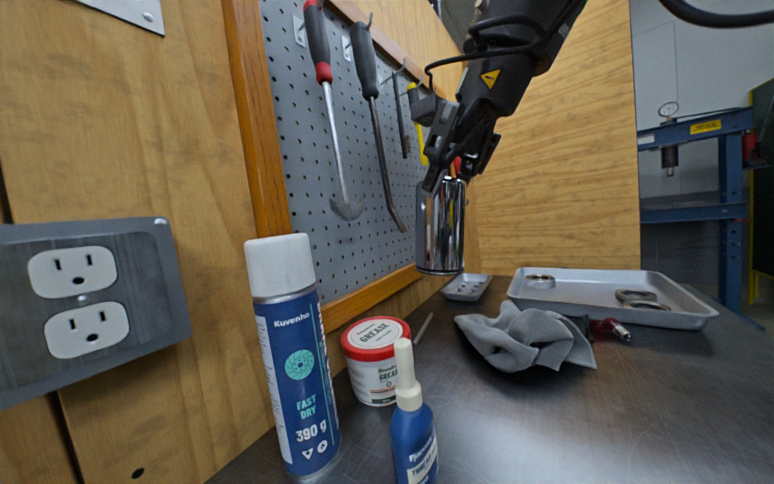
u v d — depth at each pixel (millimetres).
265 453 245
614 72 771
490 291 633
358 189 405
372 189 437
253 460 239
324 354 233
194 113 236
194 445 221
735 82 1751
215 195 248
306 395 212
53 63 163
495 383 304
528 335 316
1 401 114
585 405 253
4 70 146
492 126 287
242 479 221
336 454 233
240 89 254
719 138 1687
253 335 273
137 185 199
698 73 1860
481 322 423
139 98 202
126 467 183
